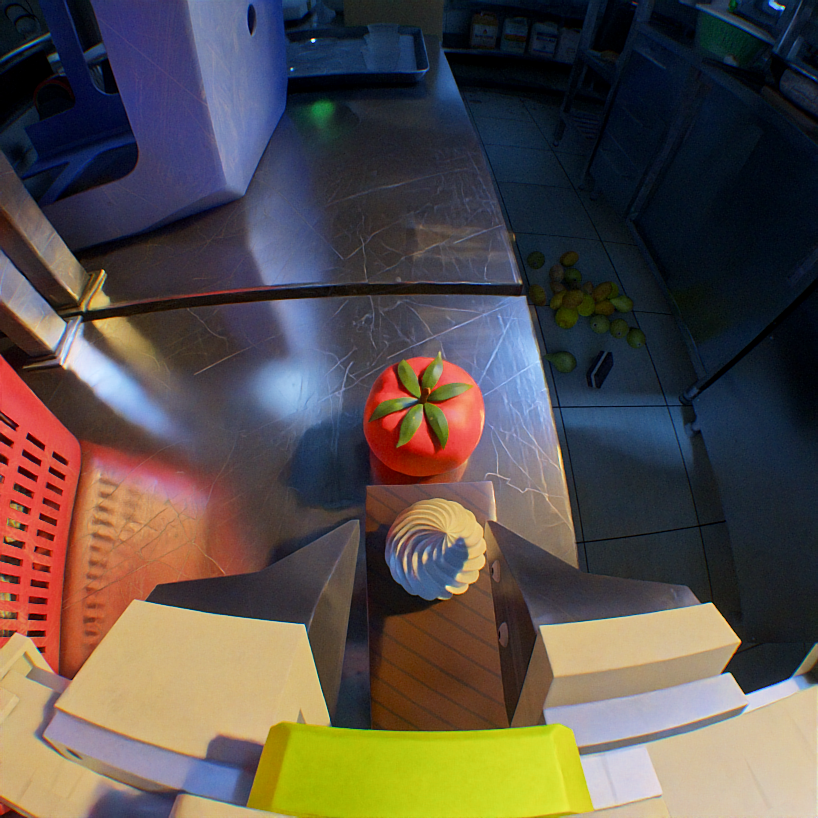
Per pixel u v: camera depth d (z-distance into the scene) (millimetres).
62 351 227
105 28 128
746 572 786
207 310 247
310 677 64
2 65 1301
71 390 218
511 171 1686
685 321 1091
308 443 208
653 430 1112
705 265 961
